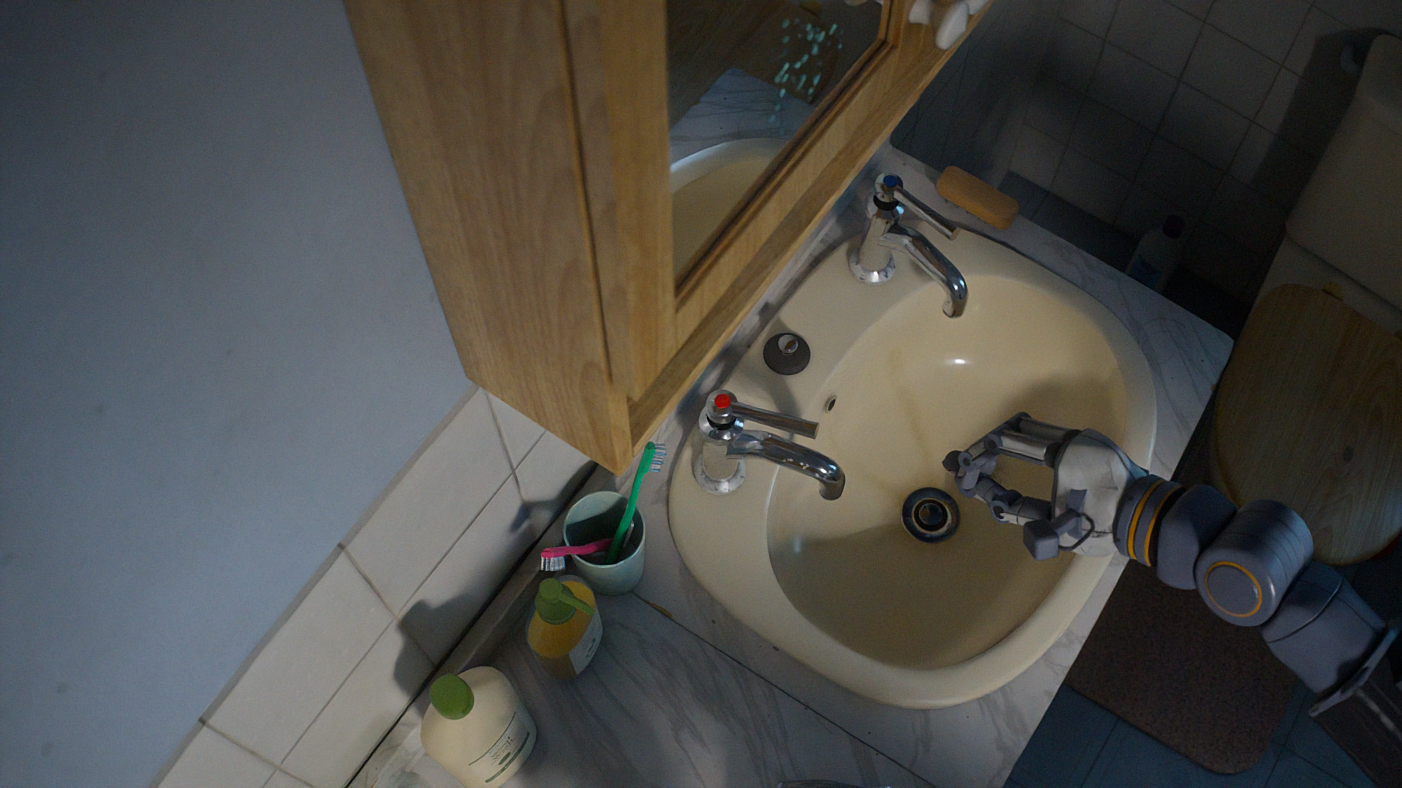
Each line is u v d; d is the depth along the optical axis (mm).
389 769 998
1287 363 1674
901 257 1277
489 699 884
